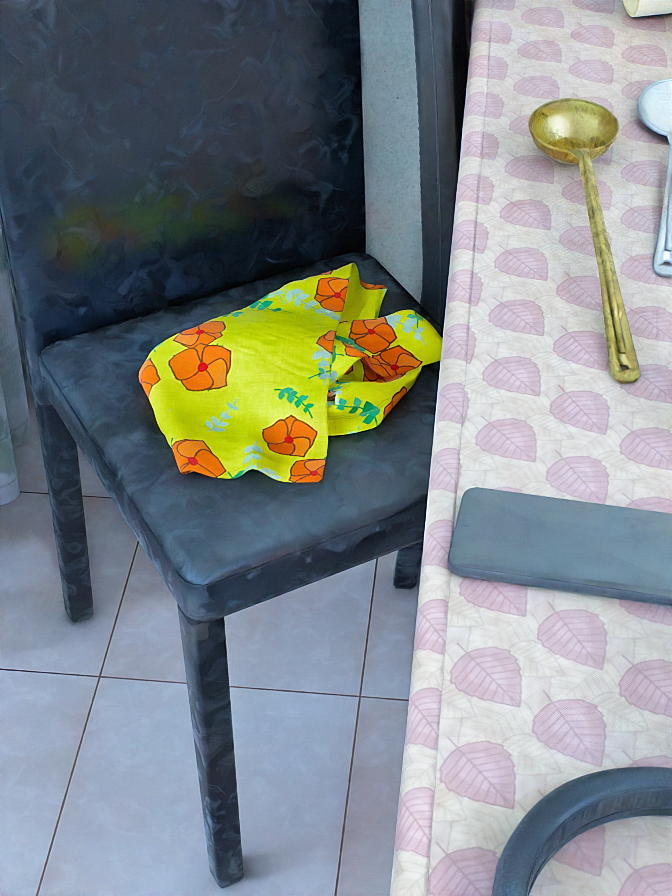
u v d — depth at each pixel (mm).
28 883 1681
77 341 1638
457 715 882
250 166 1642
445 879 803
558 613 938
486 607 942
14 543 2064
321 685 1880
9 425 2099
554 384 1099
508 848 788
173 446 1489
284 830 1727
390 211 2168
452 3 1581
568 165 1315
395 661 1907
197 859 1701
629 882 800
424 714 882
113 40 1508
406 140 2096
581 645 919
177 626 1952
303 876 1683
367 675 1891
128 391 1574
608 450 1047
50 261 1593
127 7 1499
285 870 1689
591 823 818
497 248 1225
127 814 1745
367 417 1528
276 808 1749
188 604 1405
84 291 1630
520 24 1505
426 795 841
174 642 1933
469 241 1232
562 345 1132
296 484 1469
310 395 1522
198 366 1555
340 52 1625
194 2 1527
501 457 1042
